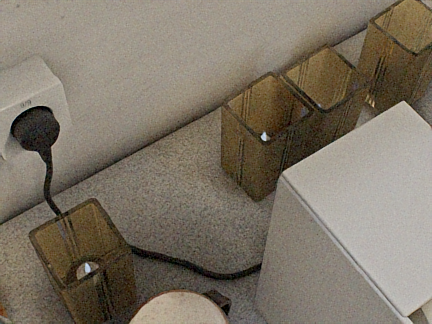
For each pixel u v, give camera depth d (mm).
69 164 796
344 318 549
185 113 861
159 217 794
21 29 605
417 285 477
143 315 627
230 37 798
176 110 844
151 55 738
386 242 494
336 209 507
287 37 871
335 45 937
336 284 530
